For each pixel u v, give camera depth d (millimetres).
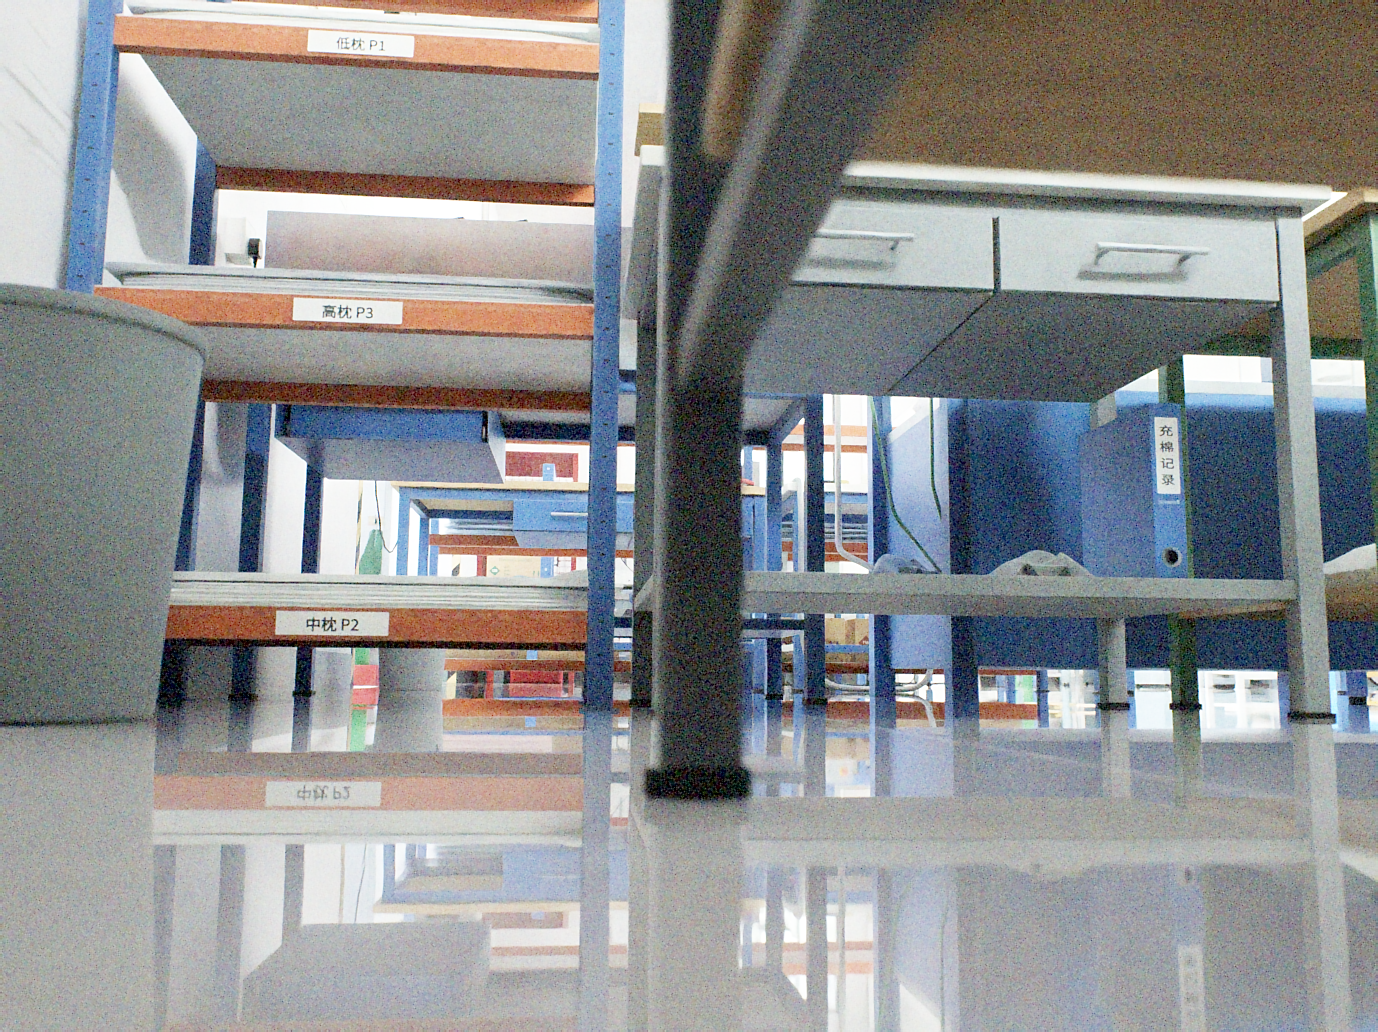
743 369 493
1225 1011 189
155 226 2189
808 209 322
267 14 1897
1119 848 370
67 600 1159
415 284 1863
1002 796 532
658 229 1744
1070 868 330
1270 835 405
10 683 1129
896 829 412
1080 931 248
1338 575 2226
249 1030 174
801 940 237
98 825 404
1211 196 1787
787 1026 178
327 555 3745
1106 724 1412
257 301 1795
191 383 1302
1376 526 1802
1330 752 888
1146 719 1607
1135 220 1797
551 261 2619
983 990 200
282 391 2305
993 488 2674
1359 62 293
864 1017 183
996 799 518
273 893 282
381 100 2075
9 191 1634
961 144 339
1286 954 228
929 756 801
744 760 747
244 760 709
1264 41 283
